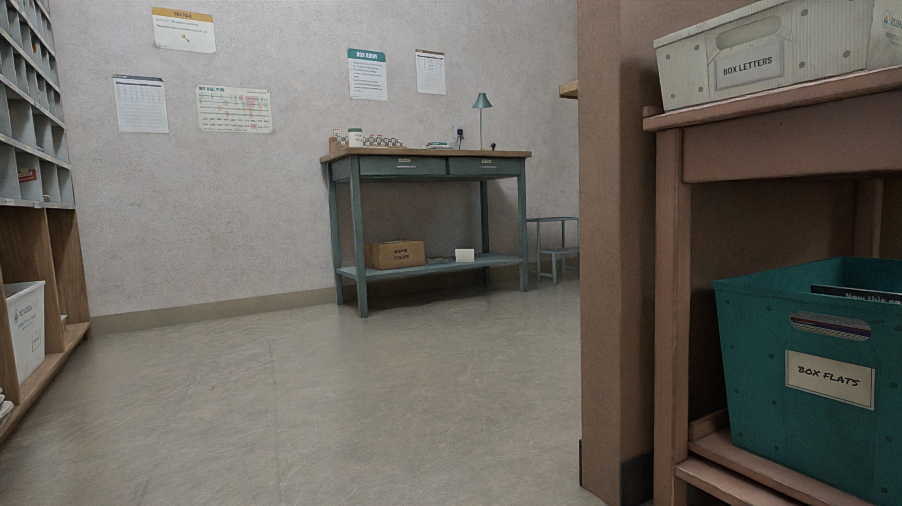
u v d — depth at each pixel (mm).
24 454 1213
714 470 811
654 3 832
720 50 688
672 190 782
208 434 1282
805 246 1165
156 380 1720
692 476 803
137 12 2394
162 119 2479
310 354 1954
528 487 986
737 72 674
